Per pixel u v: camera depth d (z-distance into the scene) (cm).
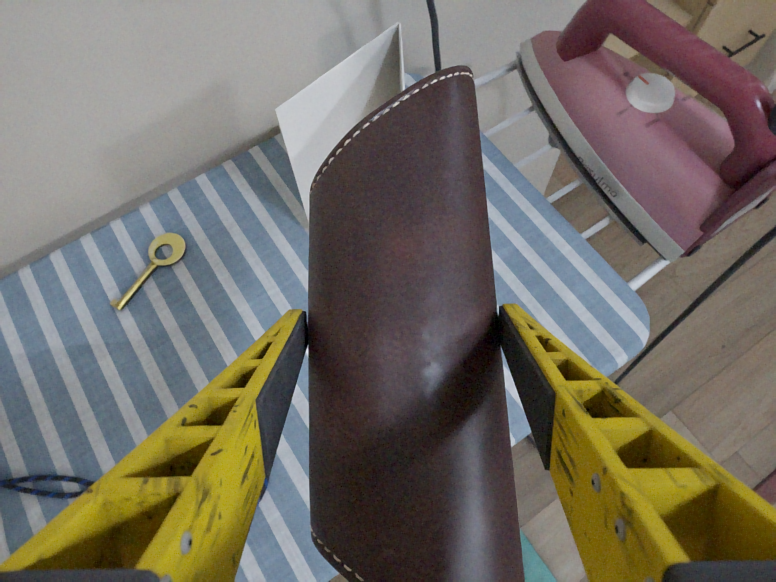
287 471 42.4
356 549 12.3
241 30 49.3
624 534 7.0
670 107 47.9
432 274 13.8
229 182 53.9
